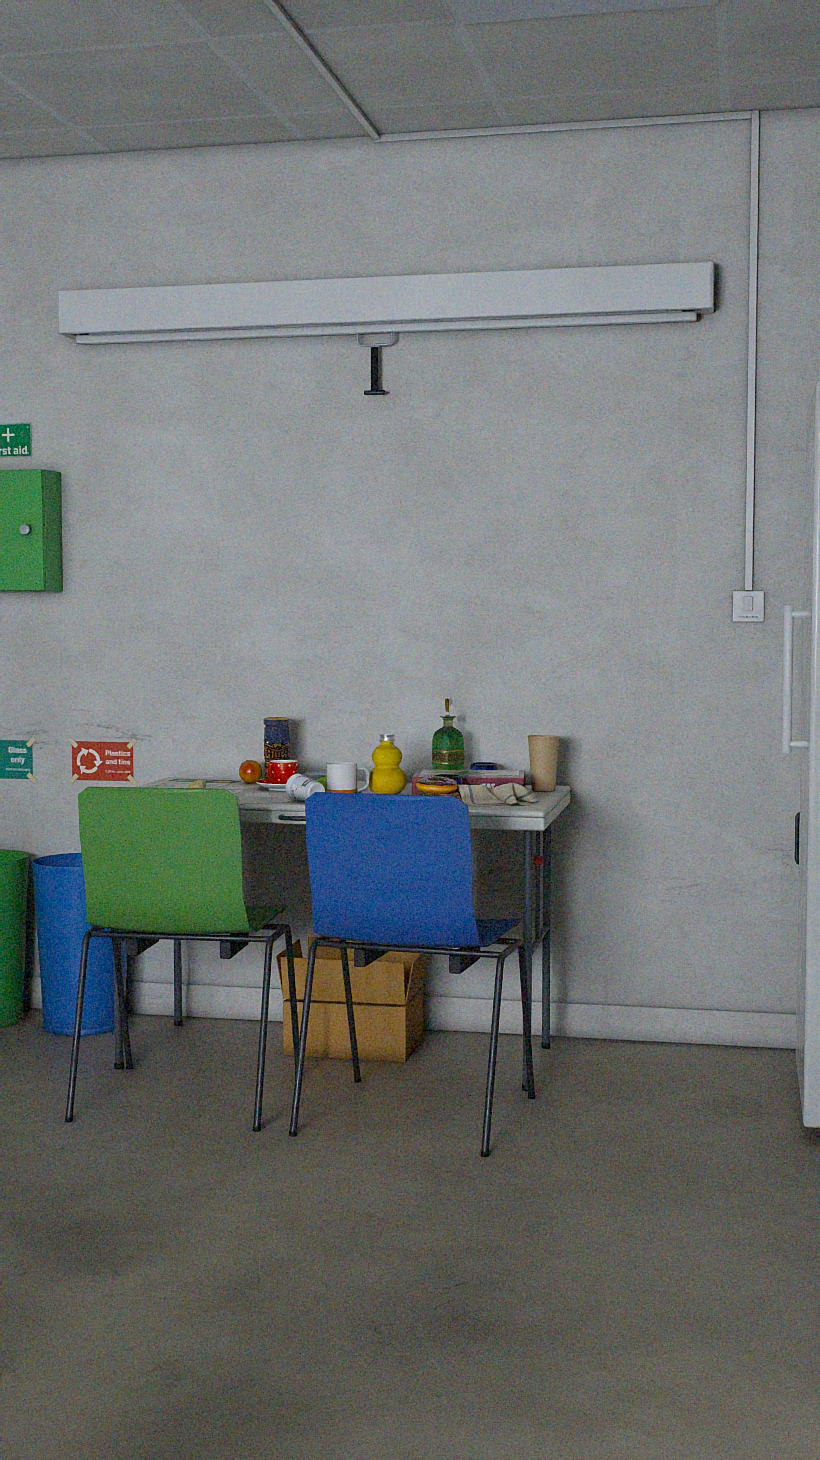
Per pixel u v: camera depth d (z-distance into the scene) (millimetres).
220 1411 2515
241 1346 2737
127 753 4950
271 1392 2576
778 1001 4595
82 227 4860
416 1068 4397
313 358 4742
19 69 4081
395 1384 2602
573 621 4639
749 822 4576
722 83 4197
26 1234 3230
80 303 4779
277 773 4511
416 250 4656
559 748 4673
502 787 4216
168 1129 3883
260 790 4516
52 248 4885
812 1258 3105
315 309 4634
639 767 4630
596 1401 2545
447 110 4421
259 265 4756
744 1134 3840
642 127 4501
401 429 4703
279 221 4734
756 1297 2929
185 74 4121
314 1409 2521
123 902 3925
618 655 4619
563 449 4610
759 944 4595
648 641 4599
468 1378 2622
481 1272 3042
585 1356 2699
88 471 4912
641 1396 2561
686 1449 2399
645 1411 2513
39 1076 4326
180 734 4911
